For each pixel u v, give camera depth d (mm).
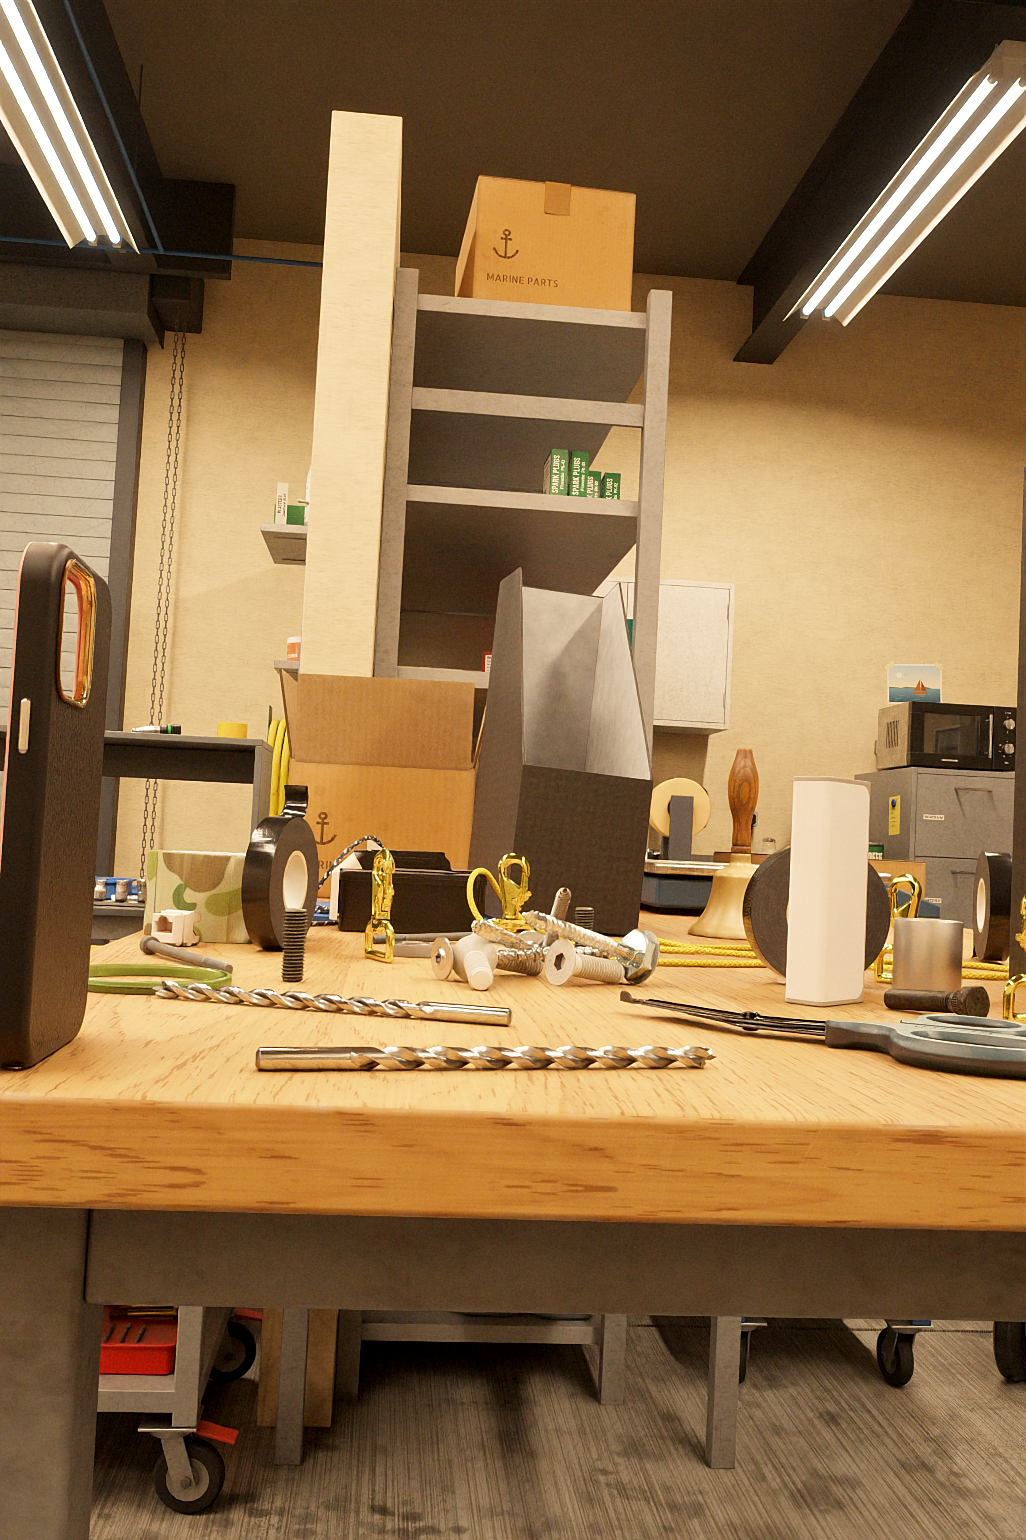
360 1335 2252
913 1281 406
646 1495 1972
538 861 1031
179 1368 1837
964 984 780
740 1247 401
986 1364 2554
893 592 5614
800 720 5553
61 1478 378
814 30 3875
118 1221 386
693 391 5576
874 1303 404
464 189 4936
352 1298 391
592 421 2372
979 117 3498
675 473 5553
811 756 5550
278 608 5381
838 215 4286
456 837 1411
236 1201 346
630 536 2548
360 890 952
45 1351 378
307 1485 1951
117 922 1861
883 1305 405
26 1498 376
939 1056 449
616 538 2571
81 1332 385
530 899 1029
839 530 5605
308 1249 390
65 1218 381
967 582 5645
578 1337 2320
